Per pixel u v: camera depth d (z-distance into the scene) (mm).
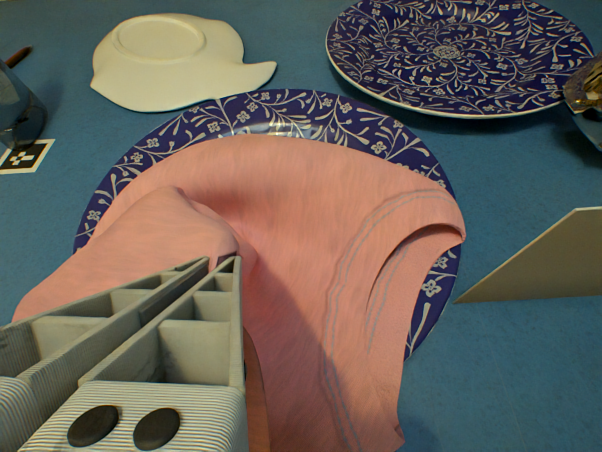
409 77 302
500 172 237
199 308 66
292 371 143
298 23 398
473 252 201
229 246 102
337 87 313
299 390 136
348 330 154
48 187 259
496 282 151
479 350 168
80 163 274
